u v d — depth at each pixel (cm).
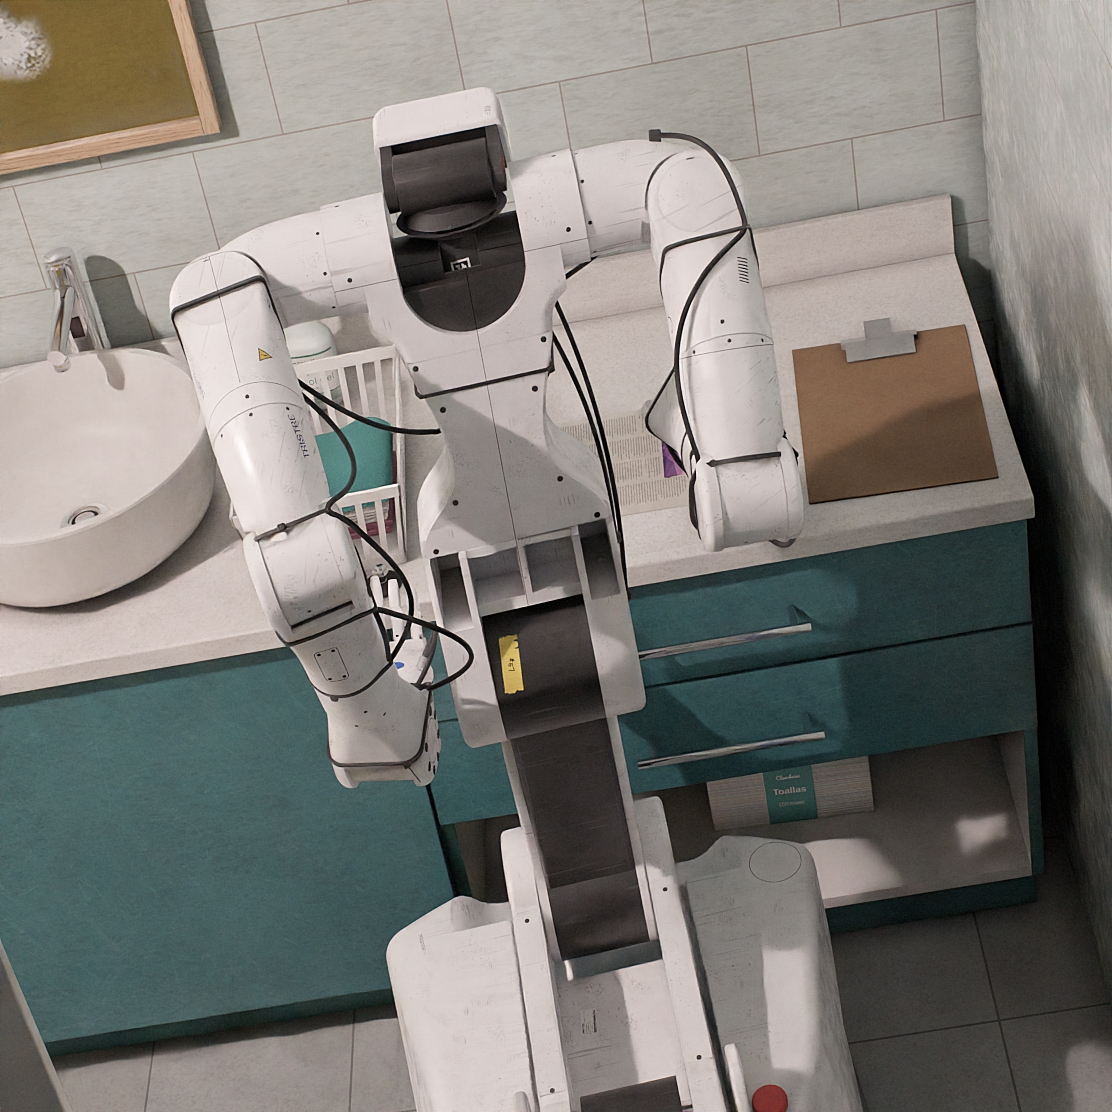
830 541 269.2
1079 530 268.0
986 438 276.2
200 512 286.3
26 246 306.8
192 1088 318.8
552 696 233.5
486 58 293.4
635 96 297.0
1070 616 285.5
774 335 302.3
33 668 276.9
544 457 224.1
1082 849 306.0
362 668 211.2
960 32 293.2
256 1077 318.1
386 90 295.5
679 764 290.8
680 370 208.7
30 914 302.4
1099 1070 292.8
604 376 302.4
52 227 305.3
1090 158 226.1
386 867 299.4
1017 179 276.4
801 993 261.3
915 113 299.5
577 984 268.5
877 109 299.0
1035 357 283.1
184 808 292.7
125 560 278.1
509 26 291.0
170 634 277.0
